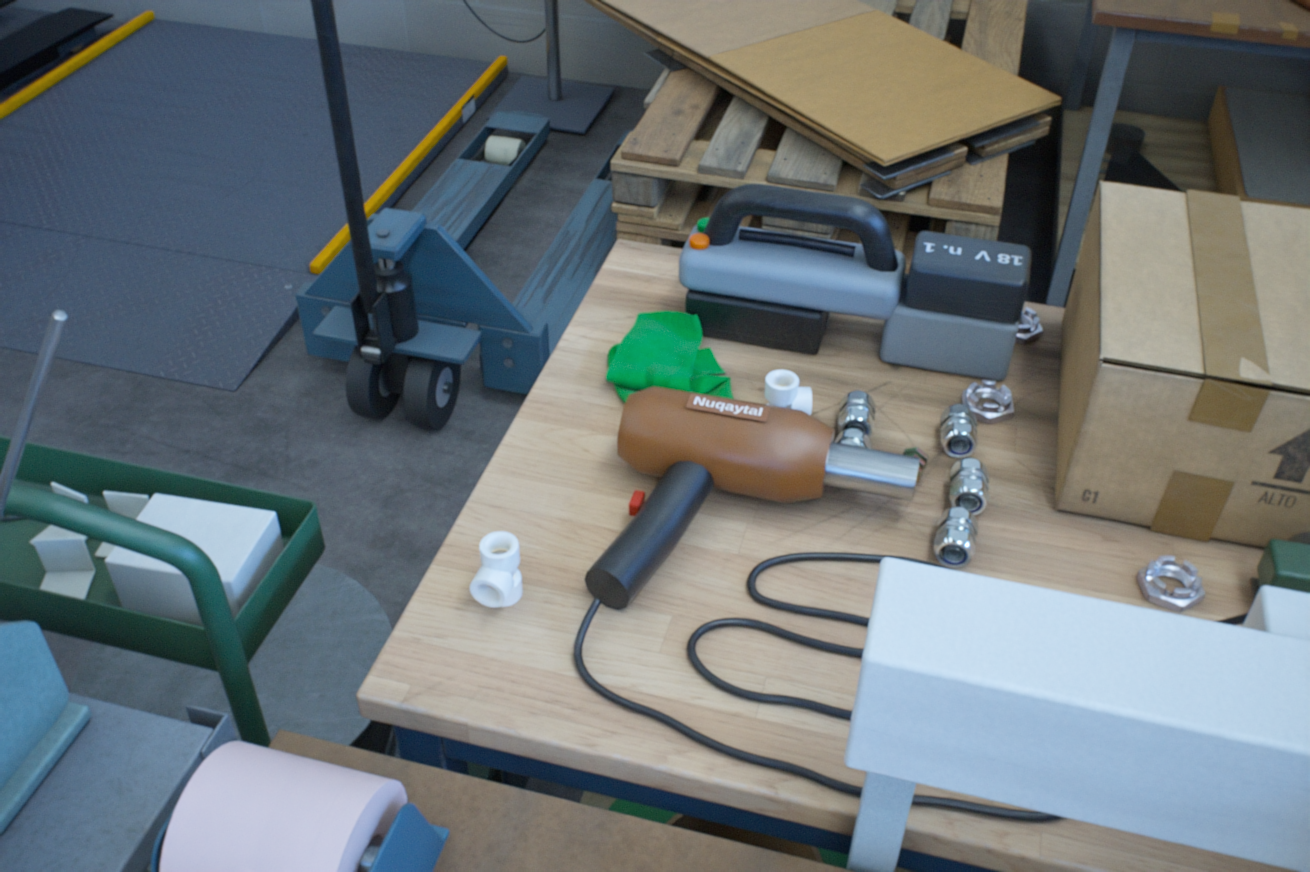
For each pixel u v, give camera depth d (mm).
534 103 3692
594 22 3739
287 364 2731
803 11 2956
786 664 954
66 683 2055
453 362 2413
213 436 2541
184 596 1101
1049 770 681
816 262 1217
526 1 3755
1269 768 636
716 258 1224
